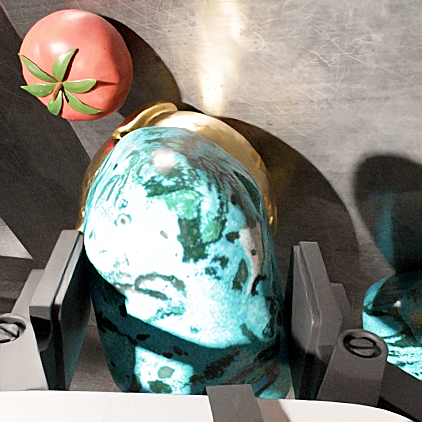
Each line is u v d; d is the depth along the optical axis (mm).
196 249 152
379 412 110
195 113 304
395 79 279
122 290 156
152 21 300
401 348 334
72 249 162
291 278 175
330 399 122
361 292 415
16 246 561
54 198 454
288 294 179
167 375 160
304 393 154
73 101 296
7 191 468
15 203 478
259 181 291
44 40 283
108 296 158
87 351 592
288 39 282
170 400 109
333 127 313
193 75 318
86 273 175
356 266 395
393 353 339
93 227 162
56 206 461
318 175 343
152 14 297
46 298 141
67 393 109
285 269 424
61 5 312
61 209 462
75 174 421
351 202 351
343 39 273
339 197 351
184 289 152
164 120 290
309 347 147
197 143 180
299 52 286
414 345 329
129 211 155
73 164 413
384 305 337
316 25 272
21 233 513
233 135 297
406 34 261
